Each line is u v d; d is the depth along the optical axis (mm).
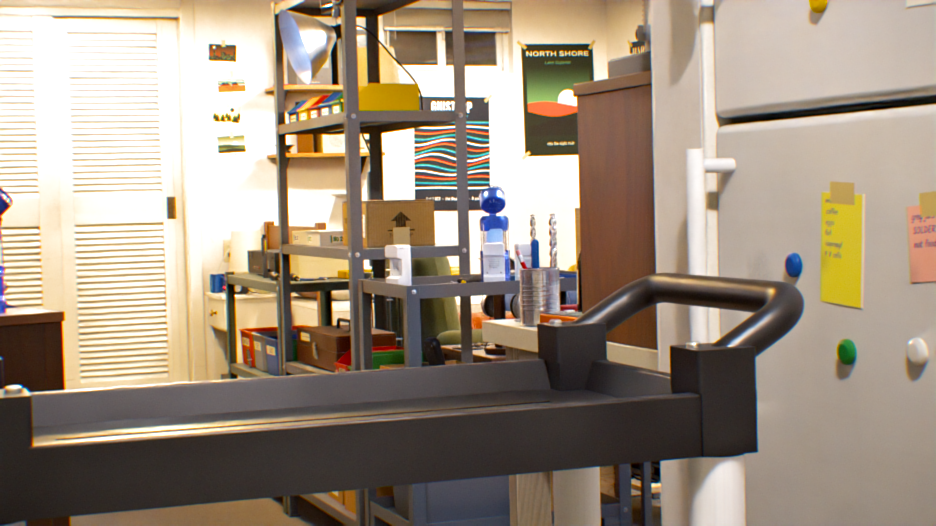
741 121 1945
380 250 4334
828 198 1703
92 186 7601
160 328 7749
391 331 5202
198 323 7720
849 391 1683
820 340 1730
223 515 5111
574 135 8431
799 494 1782
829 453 1723
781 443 1812
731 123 1940
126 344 7686
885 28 1598
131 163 7658
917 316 1569
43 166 7466
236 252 7597
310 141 7767
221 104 7738
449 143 8176
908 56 1565
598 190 2289
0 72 7395
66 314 7564
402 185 8091
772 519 1837
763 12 1811
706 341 1872
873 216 1630
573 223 8447
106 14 7541
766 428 1841
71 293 7570
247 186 7798
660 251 2047
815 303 1736
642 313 2175
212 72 7718
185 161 7682
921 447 1571
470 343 4436
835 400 1708
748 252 1863
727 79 1891
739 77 1866
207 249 7736
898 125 1585
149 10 7614
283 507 5217
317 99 4803
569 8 8400
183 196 7741
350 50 4283
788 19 1763
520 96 8313
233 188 7773
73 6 7468
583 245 2344
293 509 5089
